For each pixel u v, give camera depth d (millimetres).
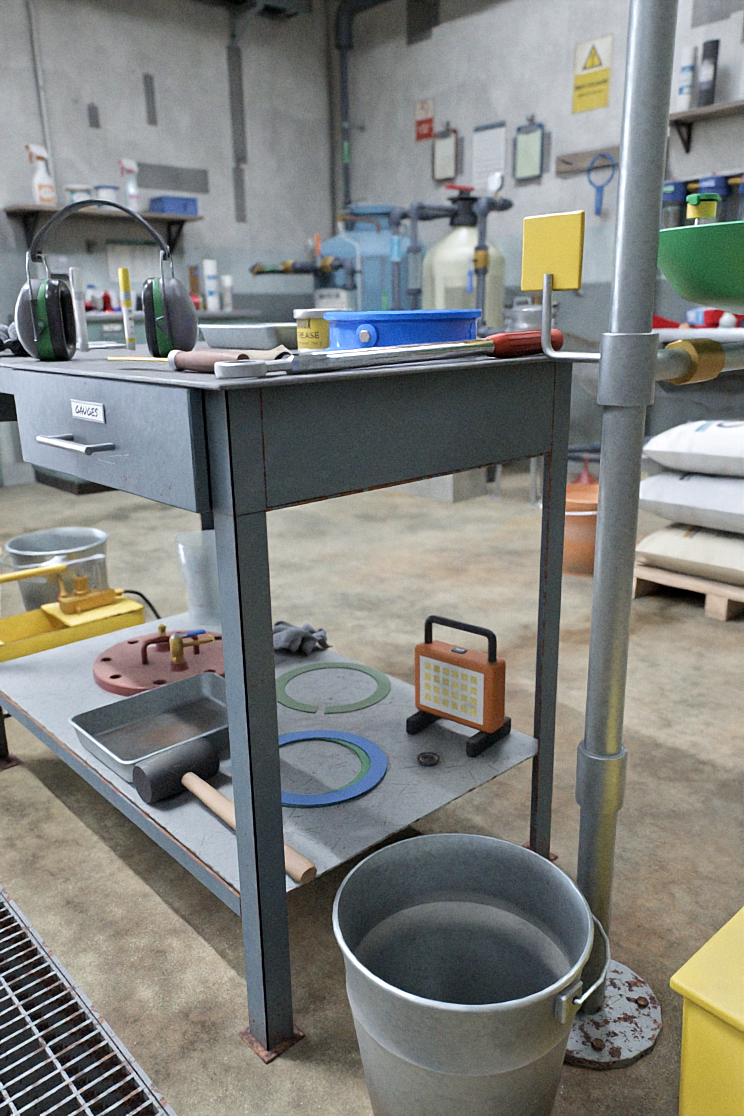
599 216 4179
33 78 4226
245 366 829
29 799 1599
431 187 4918
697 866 1373
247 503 861
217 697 1509
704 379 957
